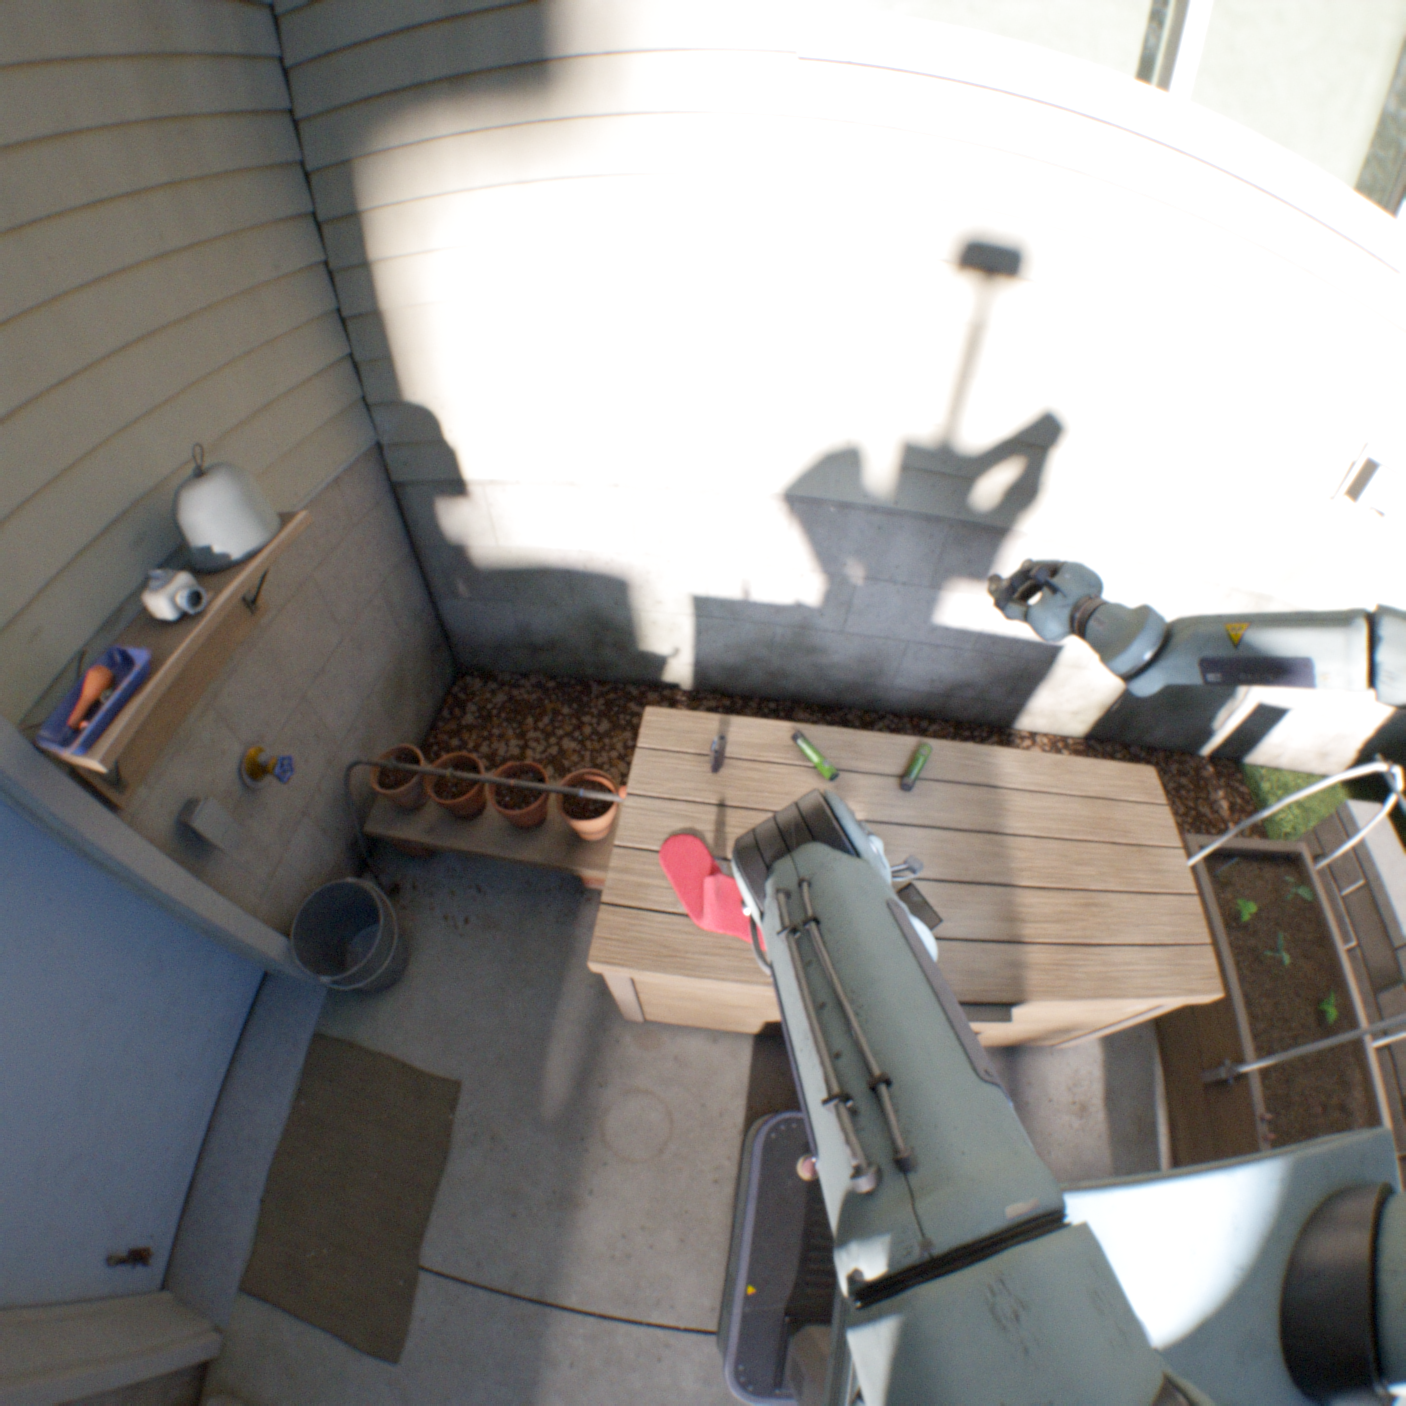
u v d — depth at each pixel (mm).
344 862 1400
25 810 599
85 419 535
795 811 401
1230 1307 187
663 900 893
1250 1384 148
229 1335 697
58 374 466
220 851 902
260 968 1237
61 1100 620
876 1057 221
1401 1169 615
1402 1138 648
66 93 272
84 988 718
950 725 1835
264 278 775
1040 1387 91
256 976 1220
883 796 1017
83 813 615
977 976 805
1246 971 1007
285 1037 1168
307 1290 804
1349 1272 151
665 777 1040
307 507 1096
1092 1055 1160
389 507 1411
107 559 638
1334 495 914
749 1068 1196
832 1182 198
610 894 898
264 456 927
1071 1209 252
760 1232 789
